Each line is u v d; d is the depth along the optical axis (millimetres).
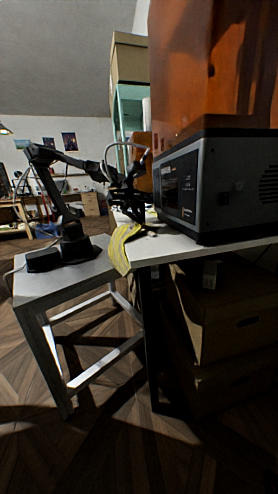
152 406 617
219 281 551
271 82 382
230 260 688
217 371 521
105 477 498
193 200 329
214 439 557
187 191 347
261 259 754
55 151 572
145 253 345
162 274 1167
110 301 1262
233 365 534
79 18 1991
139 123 2140
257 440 548
